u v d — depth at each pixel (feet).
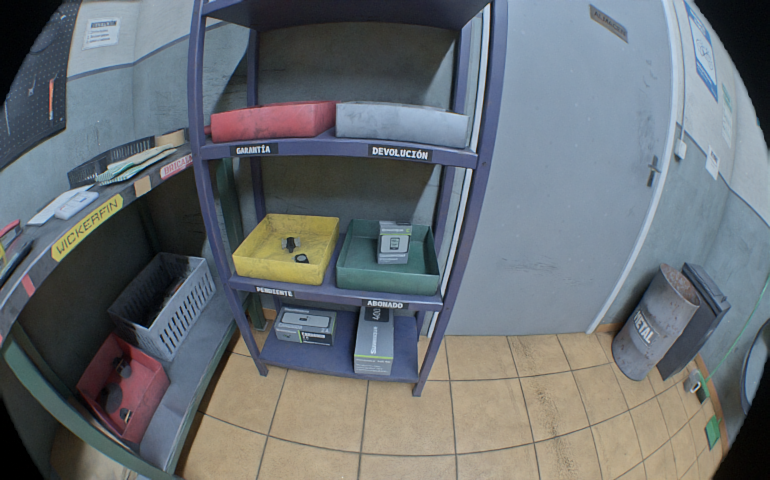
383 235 2.457
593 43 1.544
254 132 1.610
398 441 2.609
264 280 2.320
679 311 2.011
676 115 1.558
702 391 1.540
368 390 3.213
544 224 2.905
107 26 0.886
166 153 1.656
